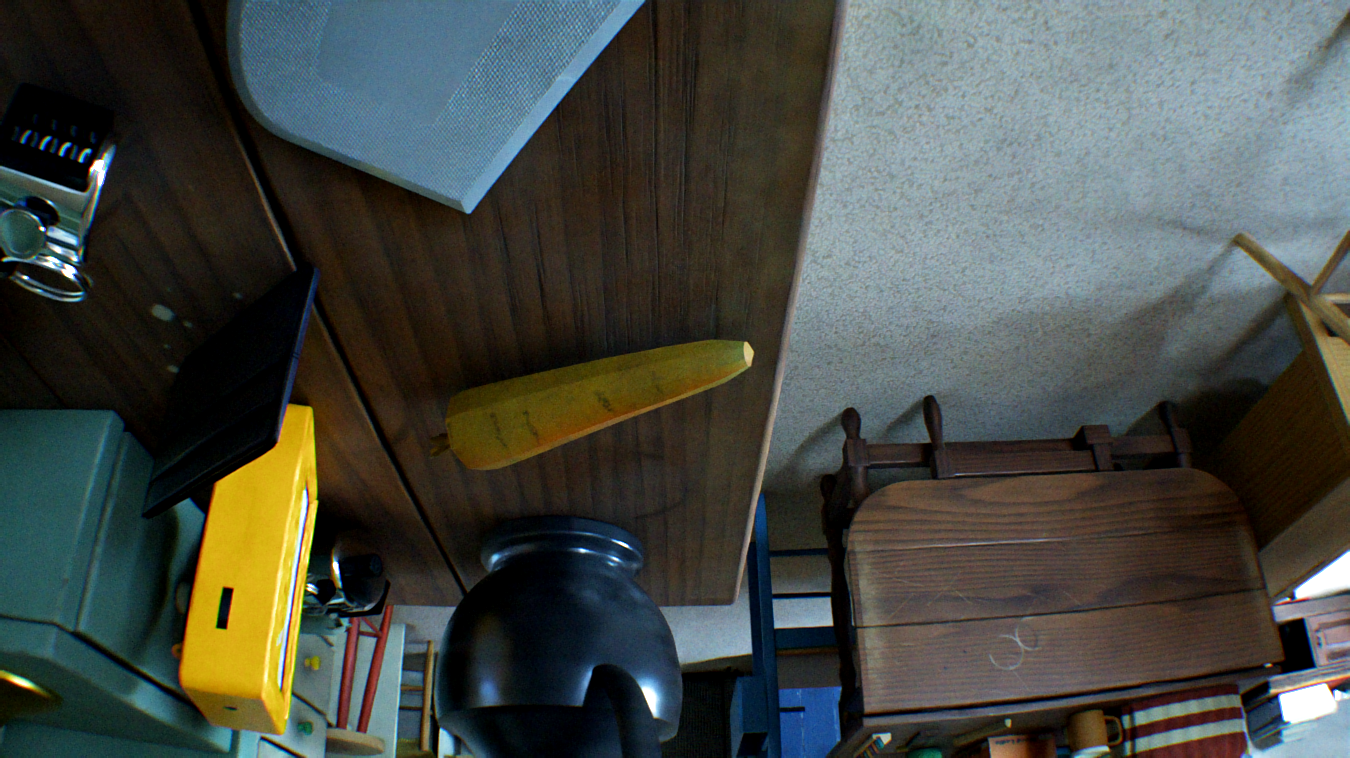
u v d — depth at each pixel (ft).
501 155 0.853
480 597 1.439
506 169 0.879
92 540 1.150
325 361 1.144
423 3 0.702
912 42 4.118
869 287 5.681
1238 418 7.253
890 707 5.333
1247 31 3.918
